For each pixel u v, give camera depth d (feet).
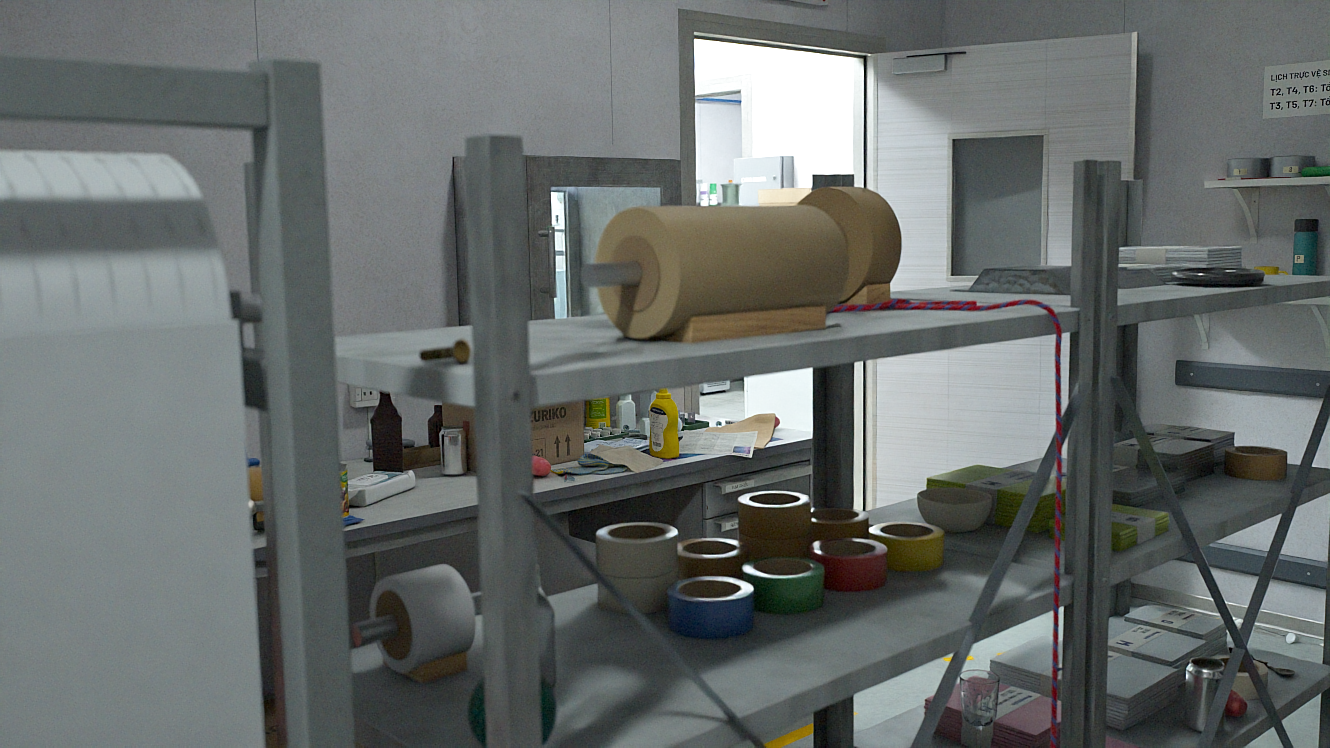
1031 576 5.660
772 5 14.057
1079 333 5.412
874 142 15.306
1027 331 5.139
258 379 3.104
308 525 3.045
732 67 19.211
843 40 14.923
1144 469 7.624
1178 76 14.009
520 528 3.426
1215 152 13.780
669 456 10.602
